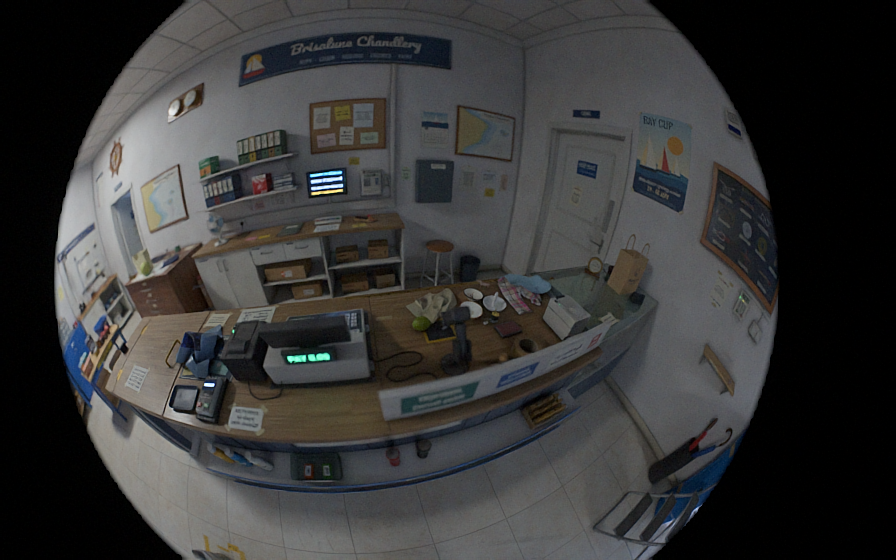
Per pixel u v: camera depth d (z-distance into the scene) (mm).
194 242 1860
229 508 503
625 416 1110
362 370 655
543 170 2061
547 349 603
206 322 809
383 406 510
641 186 1004
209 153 1440
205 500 441
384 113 1826
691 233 644
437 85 1760
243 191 1830
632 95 709
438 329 896
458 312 641
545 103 1686
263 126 1546
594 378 1191
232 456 445
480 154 2272
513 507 778
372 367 719
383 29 1256
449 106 1919
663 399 804
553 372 688
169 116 873
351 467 624
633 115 808
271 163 1790
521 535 586
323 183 1982
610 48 581
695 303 646
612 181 1343
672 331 846
